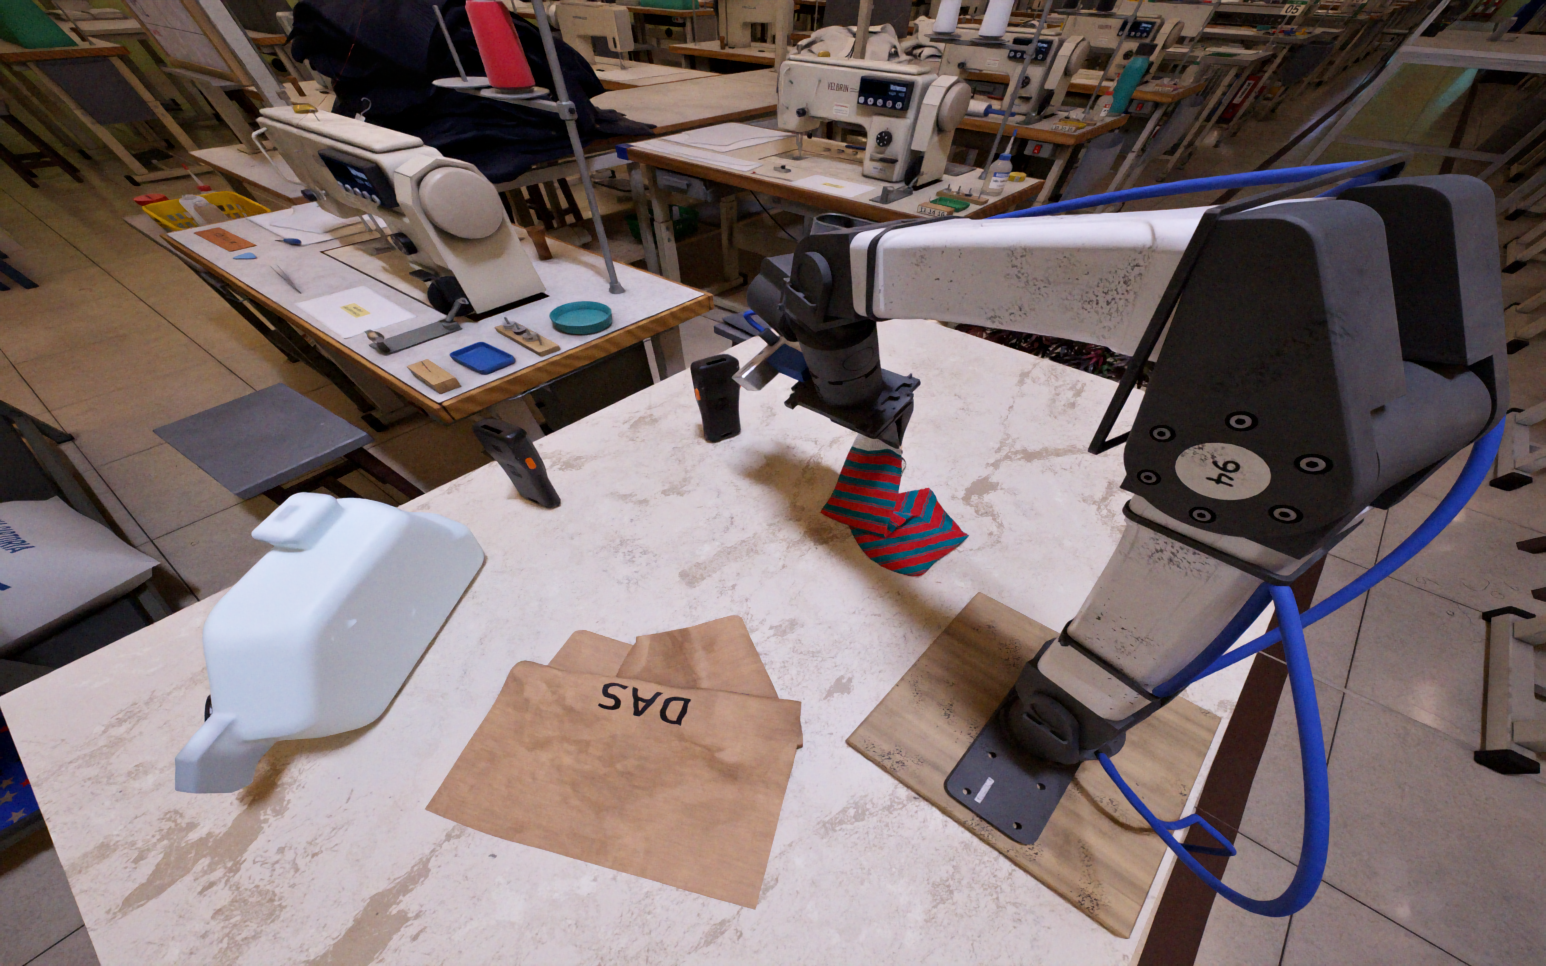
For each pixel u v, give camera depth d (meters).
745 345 0.868
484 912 0.358
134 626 1.068
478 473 0.651
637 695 0.414
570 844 0.383
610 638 0.499
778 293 0.396
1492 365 0.161
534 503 0.618
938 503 0.622
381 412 1.701
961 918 0.359
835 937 0.351
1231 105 4.317
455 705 0.454
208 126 4.396
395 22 1.287
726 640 0.488
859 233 0.281
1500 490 1.608
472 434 1.717
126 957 0.339
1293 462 0.151
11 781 0.870
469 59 1.452
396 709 0.451
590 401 1.038
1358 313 0.133
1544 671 1.200
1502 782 1.037
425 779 0.413
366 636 0.408
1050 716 0.339
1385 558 0.211
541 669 0.445
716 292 2.379
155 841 0.383
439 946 0.345
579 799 0.397
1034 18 5.023
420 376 0.746
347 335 0.850
